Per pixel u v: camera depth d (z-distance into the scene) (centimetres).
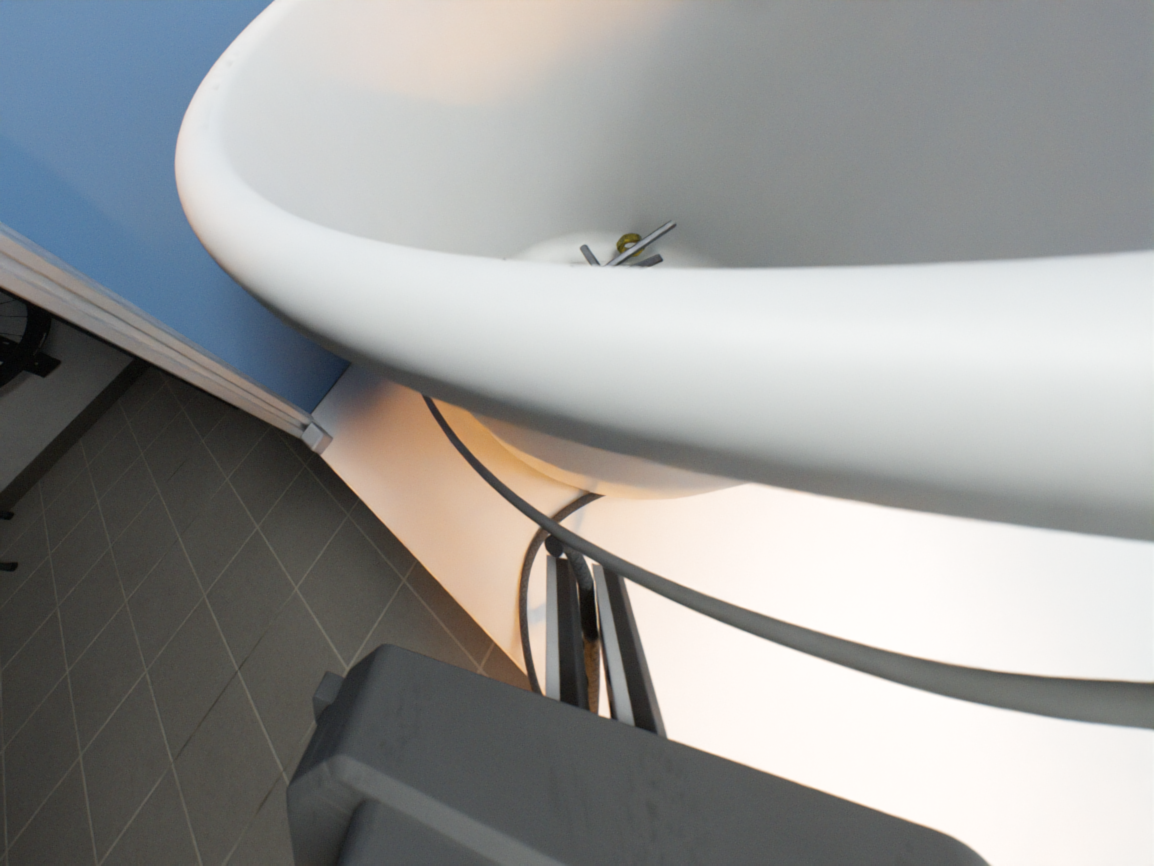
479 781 6.3
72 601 116.1
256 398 28.7
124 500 131.2
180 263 22.7
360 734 7.1
